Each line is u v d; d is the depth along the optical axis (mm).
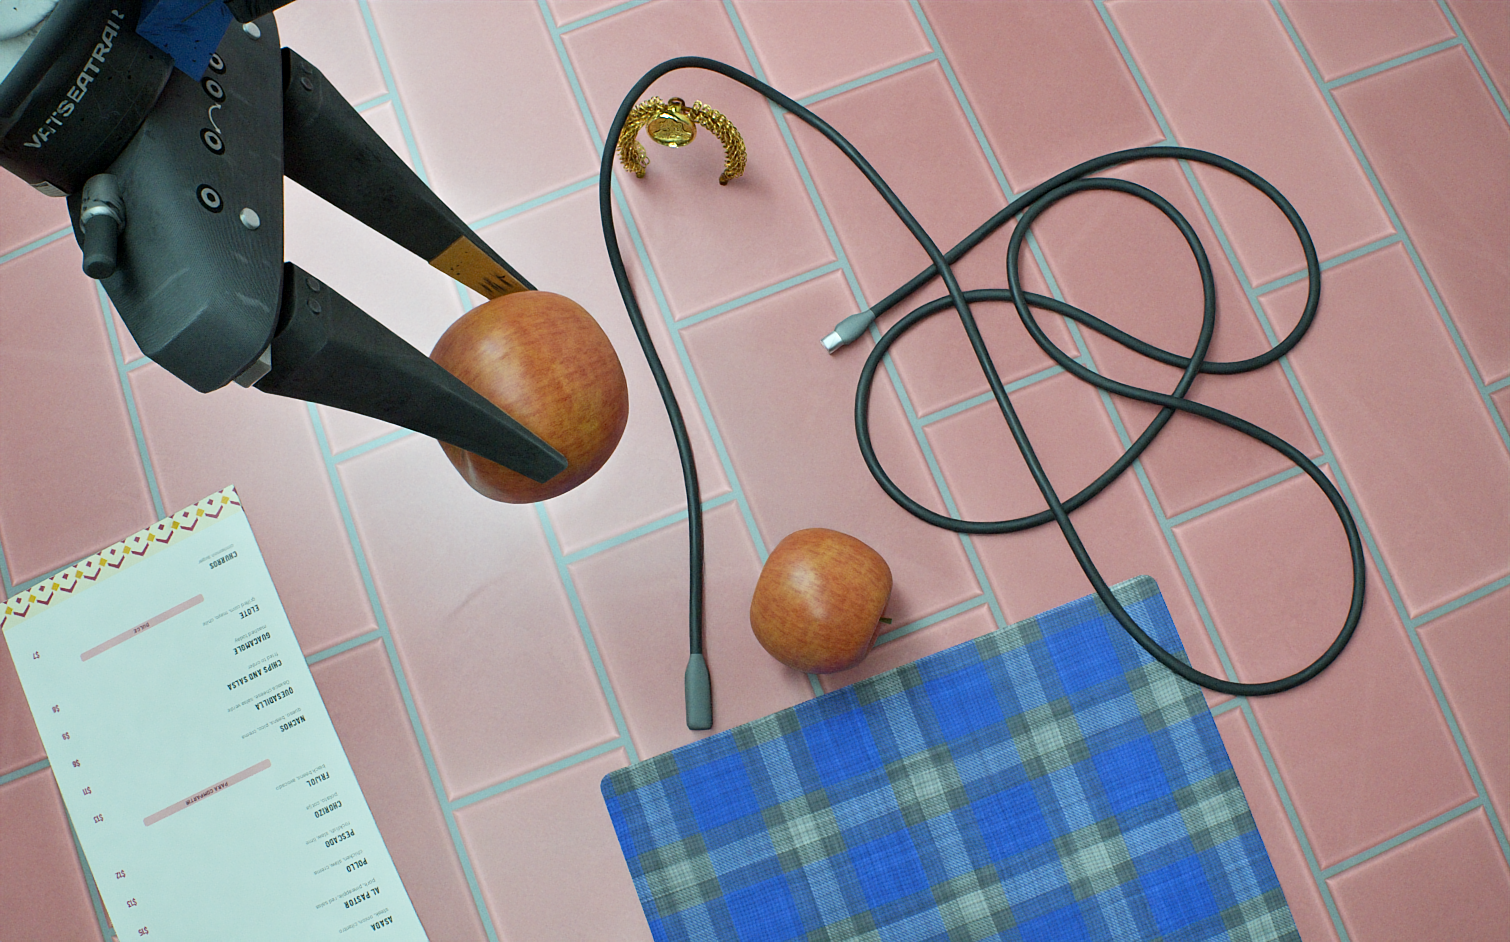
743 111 889
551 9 911
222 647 825
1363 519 819
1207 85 883
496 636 823
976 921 777
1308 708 797
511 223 879
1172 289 854
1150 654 806
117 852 801
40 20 366
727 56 898
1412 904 770
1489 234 855
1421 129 872
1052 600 816
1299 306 849
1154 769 792
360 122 510
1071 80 887
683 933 782
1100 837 785
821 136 884
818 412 845
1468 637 801
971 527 821
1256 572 815
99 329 875
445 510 840
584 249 873
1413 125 873
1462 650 800
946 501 831
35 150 402
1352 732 793
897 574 823
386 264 876
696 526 827
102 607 833
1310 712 796
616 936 784
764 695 810
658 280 867
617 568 829
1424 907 769
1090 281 857
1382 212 860
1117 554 820
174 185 405
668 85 895
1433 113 874
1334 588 811
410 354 469
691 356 855
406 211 526
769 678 812
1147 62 888
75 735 817
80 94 396
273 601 830
